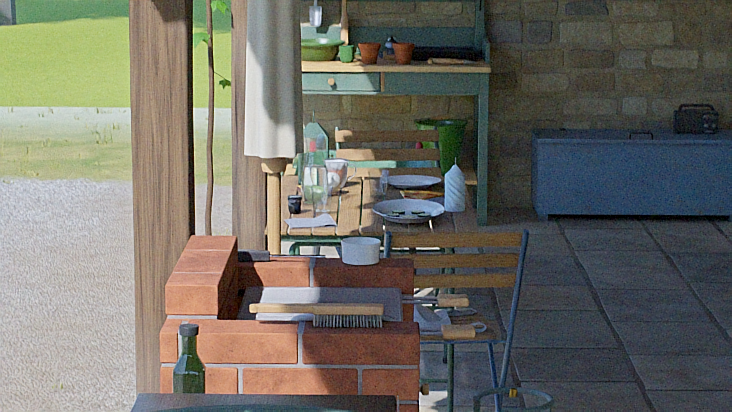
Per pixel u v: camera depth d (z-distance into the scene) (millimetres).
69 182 11258
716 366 7123
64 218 10087
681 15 10324
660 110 10416
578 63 10372
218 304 3675
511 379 6925
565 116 10430
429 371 7030
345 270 4179
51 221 9997
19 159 12154
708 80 10384
